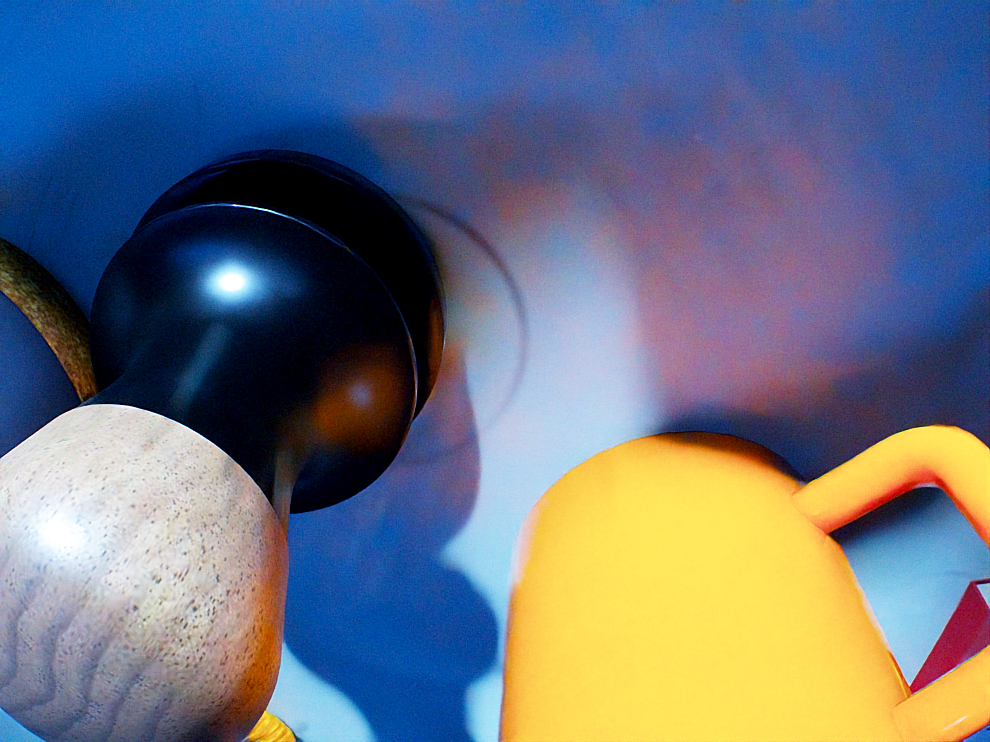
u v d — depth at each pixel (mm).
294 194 119
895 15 111
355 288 108
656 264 137
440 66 122
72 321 139
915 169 125
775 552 116
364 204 120
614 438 155
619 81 122
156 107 125
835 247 134
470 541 170
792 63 118
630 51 119
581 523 137
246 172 117
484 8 117
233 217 103
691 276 138
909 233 131
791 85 120
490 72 122
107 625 54
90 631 54
